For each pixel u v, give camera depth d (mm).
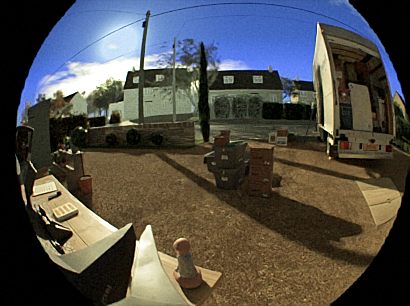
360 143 2927
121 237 69
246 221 1988
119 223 1849
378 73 2738
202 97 7701
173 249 1496
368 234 1046
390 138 2358
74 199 718
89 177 2617
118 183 3174
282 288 892
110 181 3250
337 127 3144
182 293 302
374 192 1881
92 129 8169
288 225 1784
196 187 3084
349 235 1243
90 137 8076
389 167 2697
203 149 6533
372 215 1345
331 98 3349
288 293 812
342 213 1726
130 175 3684
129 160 5073
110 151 6521
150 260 54
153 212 2200
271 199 2502
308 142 7358
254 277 1091
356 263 727
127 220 1939
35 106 2992
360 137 2888
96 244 56
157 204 2447
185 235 1746
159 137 6894
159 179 3503
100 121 19392
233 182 2879
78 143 2381
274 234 1662
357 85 3036
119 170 4036
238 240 1632
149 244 66
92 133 8154
